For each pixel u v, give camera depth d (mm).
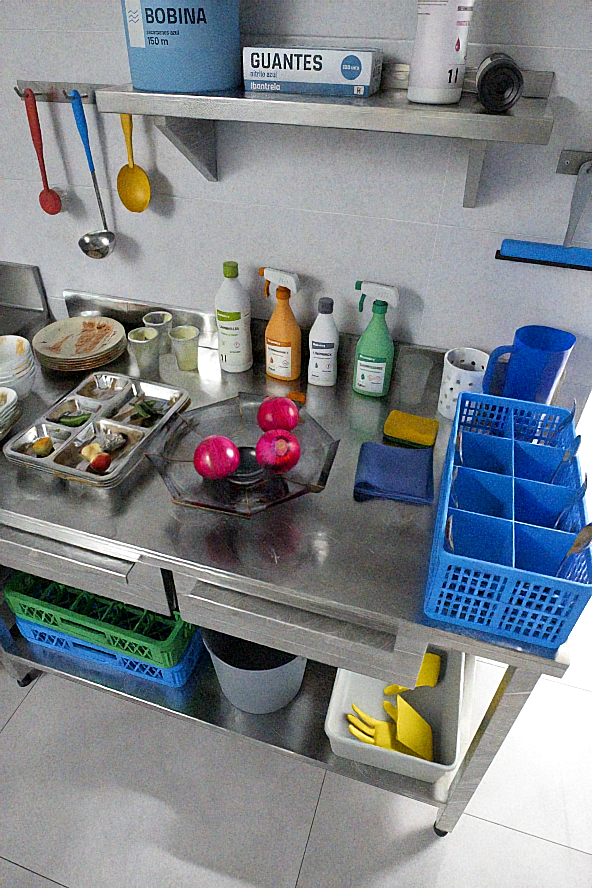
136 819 1402
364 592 899
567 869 1328
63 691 1660
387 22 988
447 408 1261
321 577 921
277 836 1379
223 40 938
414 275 1246
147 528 1000
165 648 1351
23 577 1519
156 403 1267
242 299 1305
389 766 1291
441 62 838
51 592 1698
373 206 1185
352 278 1295
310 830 1391
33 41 1193
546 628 802
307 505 1051
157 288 1476
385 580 918
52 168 1360
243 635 1037
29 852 1340
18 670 1610
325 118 883
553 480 1022
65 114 1269
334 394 1343
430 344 1333
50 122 1291
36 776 1475
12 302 1631
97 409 1221
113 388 1309
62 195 1350
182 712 1420
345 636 890
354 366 1328
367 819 1411
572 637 1826
